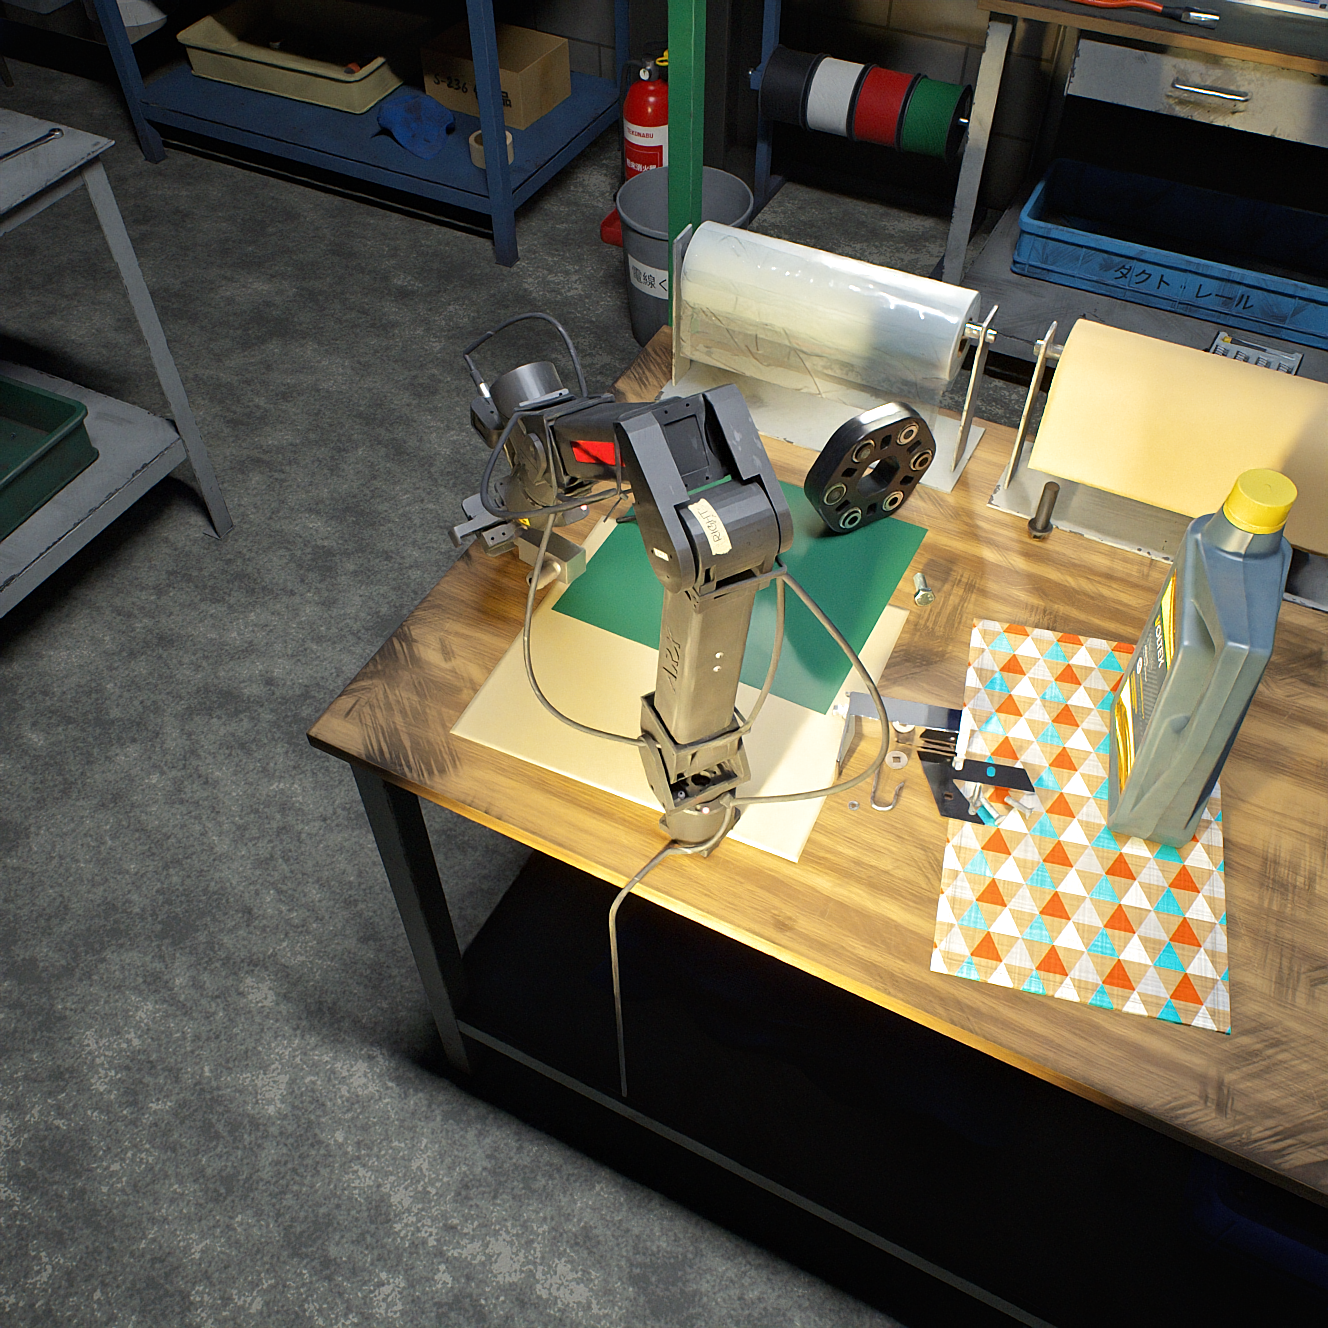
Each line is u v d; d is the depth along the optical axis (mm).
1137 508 1379
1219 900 1067
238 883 2025
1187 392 1201
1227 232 2824
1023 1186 1506
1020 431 1339
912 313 1287
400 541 2529
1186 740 969
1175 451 1228
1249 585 966
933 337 1283
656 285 2756
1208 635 985
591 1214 1691
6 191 1848
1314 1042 990
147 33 3526
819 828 1123
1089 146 3084
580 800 1145
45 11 3627
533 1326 1604
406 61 3399
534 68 3185
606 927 1735
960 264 2603
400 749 1184
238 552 2514
